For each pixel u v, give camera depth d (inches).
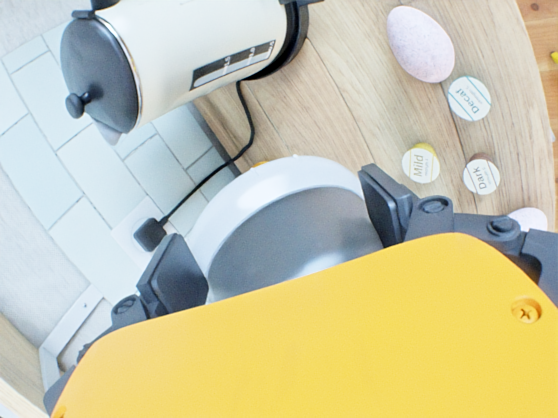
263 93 15.57
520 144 9.54
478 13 7.13
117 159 15.63
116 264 15.33
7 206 11.23
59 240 13.10
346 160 15.91
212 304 2.50
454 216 3.07
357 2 9.61
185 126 18.83
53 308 12.71
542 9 19.06
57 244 13.05
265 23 9.79
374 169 4.29
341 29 10.91
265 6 9.42
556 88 25.08
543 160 9.13
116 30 6.16
